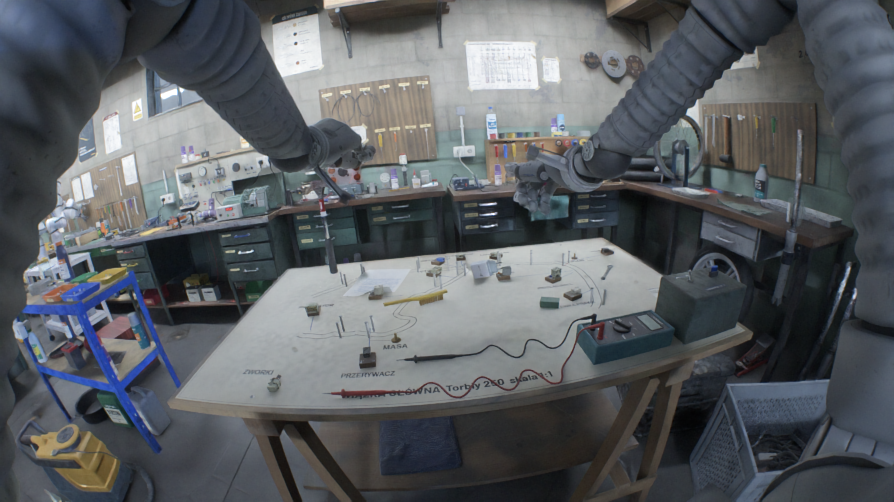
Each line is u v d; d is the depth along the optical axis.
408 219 2.302
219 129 2.482
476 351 0.625
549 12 2.316
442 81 2.487
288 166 0.478
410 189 2.434
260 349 0.671
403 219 2.301
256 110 0.290
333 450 0.921
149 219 2.513
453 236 2.882
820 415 0.584
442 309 0.805
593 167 0.483
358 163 0.719
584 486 0.717
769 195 1.392
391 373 0.581
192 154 2.451
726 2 0.184
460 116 2.561
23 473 0.527
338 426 1.028
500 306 0.790
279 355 0.648
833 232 0.783
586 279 0.876
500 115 2.587
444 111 2.563
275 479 0.621
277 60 2.343
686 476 0.835
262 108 0.299
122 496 0.726
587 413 0.968
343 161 0.662
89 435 0.739
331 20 2.126
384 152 2.624
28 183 0.058
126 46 0.102
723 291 0.498
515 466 0.818
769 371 1.006
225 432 1.287
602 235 2.867
